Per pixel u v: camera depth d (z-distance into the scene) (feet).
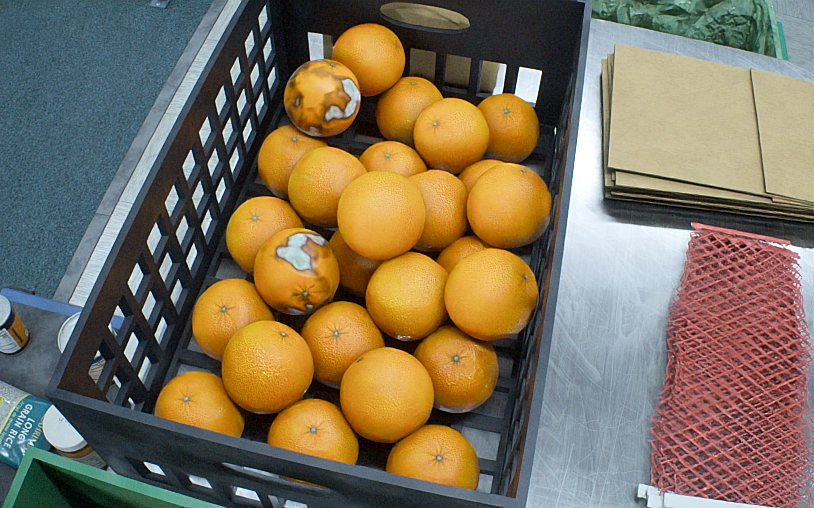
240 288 2.261
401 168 2.525
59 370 1.716
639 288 2.623
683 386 2.410
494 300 2.074
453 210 2.365
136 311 2.068
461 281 2.116
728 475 2.212
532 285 2.143
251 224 2.387
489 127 2.673
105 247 6.112
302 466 1.641
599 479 2.254
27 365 4.779
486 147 2.609
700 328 2.480
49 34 7.512
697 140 2.841
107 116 6.890
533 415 1.702
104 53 7.353
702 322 2.485
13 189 6.408
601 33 3.329
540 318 1.964
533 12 2.557
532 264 2.616
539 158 2.905
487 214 2.277
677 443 2.249
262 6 2.573
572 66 2.602
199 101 2.225
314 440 2.018
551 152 2.887
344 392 2.063
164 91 7.059
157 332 4.321
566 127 2.462
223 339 2.209
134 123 6.848
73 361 1.756
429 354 2.185
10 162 6.573
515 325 2.117
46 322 4.958
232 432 2.101
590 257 2.686
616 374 2.445
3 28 7.572
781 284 2.614
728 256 2.627
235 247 2.405
